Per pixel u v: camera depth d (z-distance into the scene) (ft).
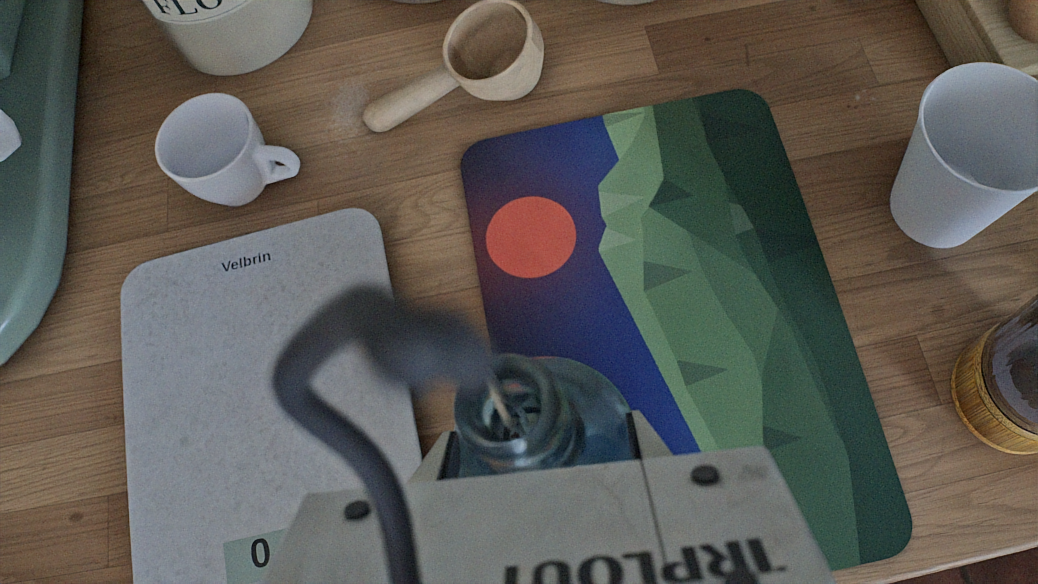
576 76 1.757
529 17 1.592
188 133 1.645
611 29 1.799
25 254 1.574
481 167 1.680
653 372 1.480
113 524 1.465
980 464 1.370
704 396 1.454
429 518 0.591
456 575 0.523
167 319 1.553
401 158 1.716
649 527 0.546
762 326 1.495
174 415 1.475
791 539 0.513
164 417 1.476
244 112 1.593
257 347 1.513
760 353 1.476
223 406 1.474
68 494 1.494
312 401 0.338
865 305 1.501
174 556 1.374
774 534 0.520
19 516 1.485
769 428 1.422
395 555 0.393
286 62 1.847
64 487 1.500
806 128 1.658
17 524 1.479
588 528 0.554
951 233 1.451
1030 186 1.363
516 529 0.564
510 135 1.704
